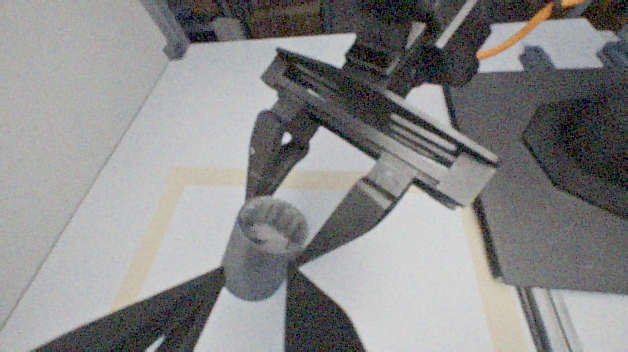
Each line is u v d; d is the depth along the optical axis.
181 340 0.090
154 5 0.576
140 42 0.576
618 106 0.285
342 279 0.330
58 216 0.419
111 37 0.506
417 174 0.119
